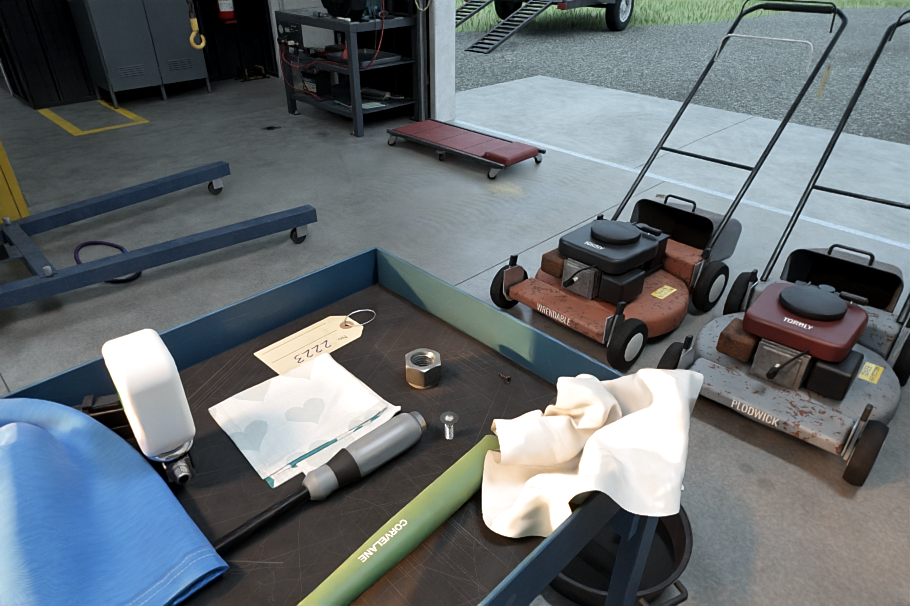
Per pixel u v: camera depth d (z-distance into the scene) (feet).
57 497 1.398
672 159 12.156
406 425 1.740
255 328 2.269
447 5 13.207
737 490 4.970
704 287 6.933
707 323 6.474
